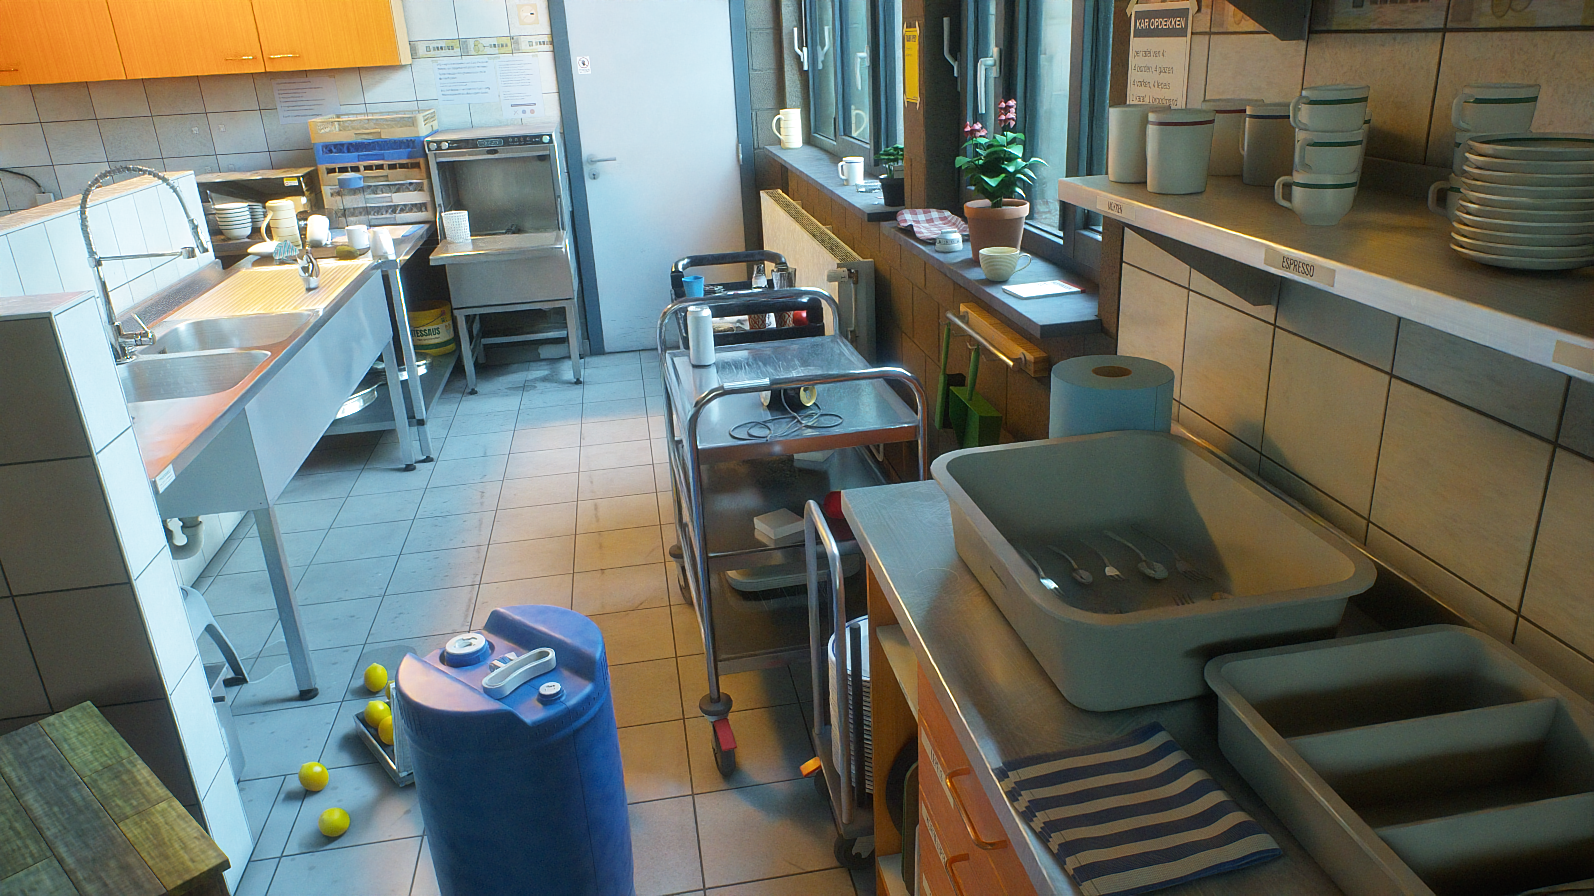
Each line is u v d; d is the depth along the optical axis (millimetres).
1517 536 1168
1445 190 1202
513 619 1967
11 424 1845
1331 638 1228
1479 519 1220
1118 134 1446
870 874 2231
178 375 2986
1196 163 1334
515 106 5516
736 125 5729
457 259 4752
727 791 2497
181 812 1578
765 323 3317
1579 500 1086
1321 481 1499
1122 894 956
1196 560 1530
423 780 1792
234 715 2886
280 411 2888
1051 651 1237
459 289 5183
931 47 3146
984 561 1438
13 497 1887
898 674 1783
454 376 5771
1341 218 1147
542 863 1810
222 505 2707
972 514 1394
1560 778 1045
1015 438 2728
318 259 4342
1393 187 1282
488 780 1735
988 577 1437
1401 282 879
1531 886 942
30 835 1547
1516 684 1093
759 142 5794
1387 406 1350
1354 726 1162
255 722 2849
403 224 5111
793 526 2537
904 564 1575
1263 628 1192
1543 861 934
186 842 1517
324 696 2949
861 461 2943
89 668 2019
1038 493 1625
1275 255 1043
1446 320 834
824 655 2570
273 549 2774
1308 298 1484
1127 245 2001
